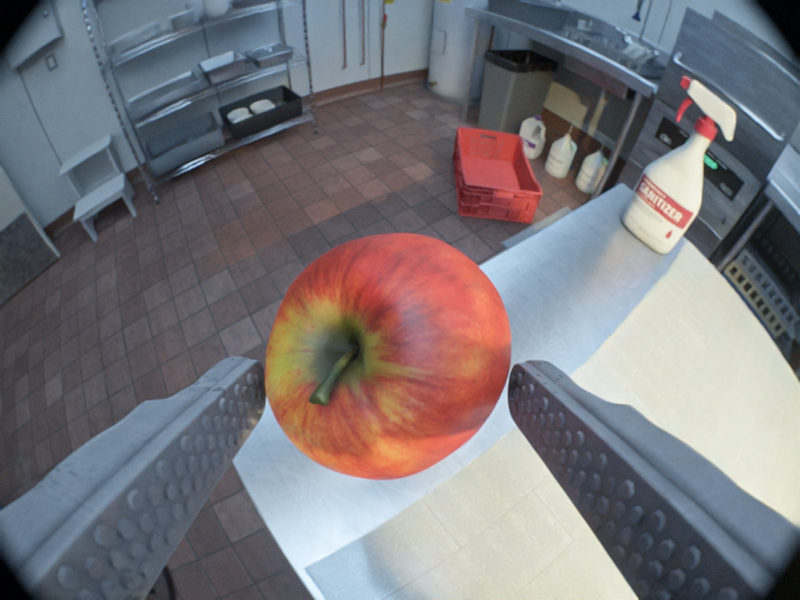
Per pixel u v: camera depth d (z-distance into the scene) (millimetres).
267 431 306
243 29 1664
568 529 255
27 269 1396
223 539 920
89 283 1485
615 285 417
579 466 55
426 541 255
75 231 1729
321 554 246
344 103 2516
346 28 2069
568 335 373
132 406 1149
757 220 960
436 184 1923
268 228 1701
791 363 1302
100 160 1653
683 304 403
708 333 376
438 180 1945
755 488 242
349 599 222
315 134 2222
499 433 313
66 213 1676
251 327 1386
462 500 276
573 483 56
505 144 1981
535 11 1456
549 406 70
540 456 71
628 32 1428
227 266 1562
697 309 399
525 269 424
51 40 782
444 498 277
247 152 2111
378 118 2363
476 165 2028
